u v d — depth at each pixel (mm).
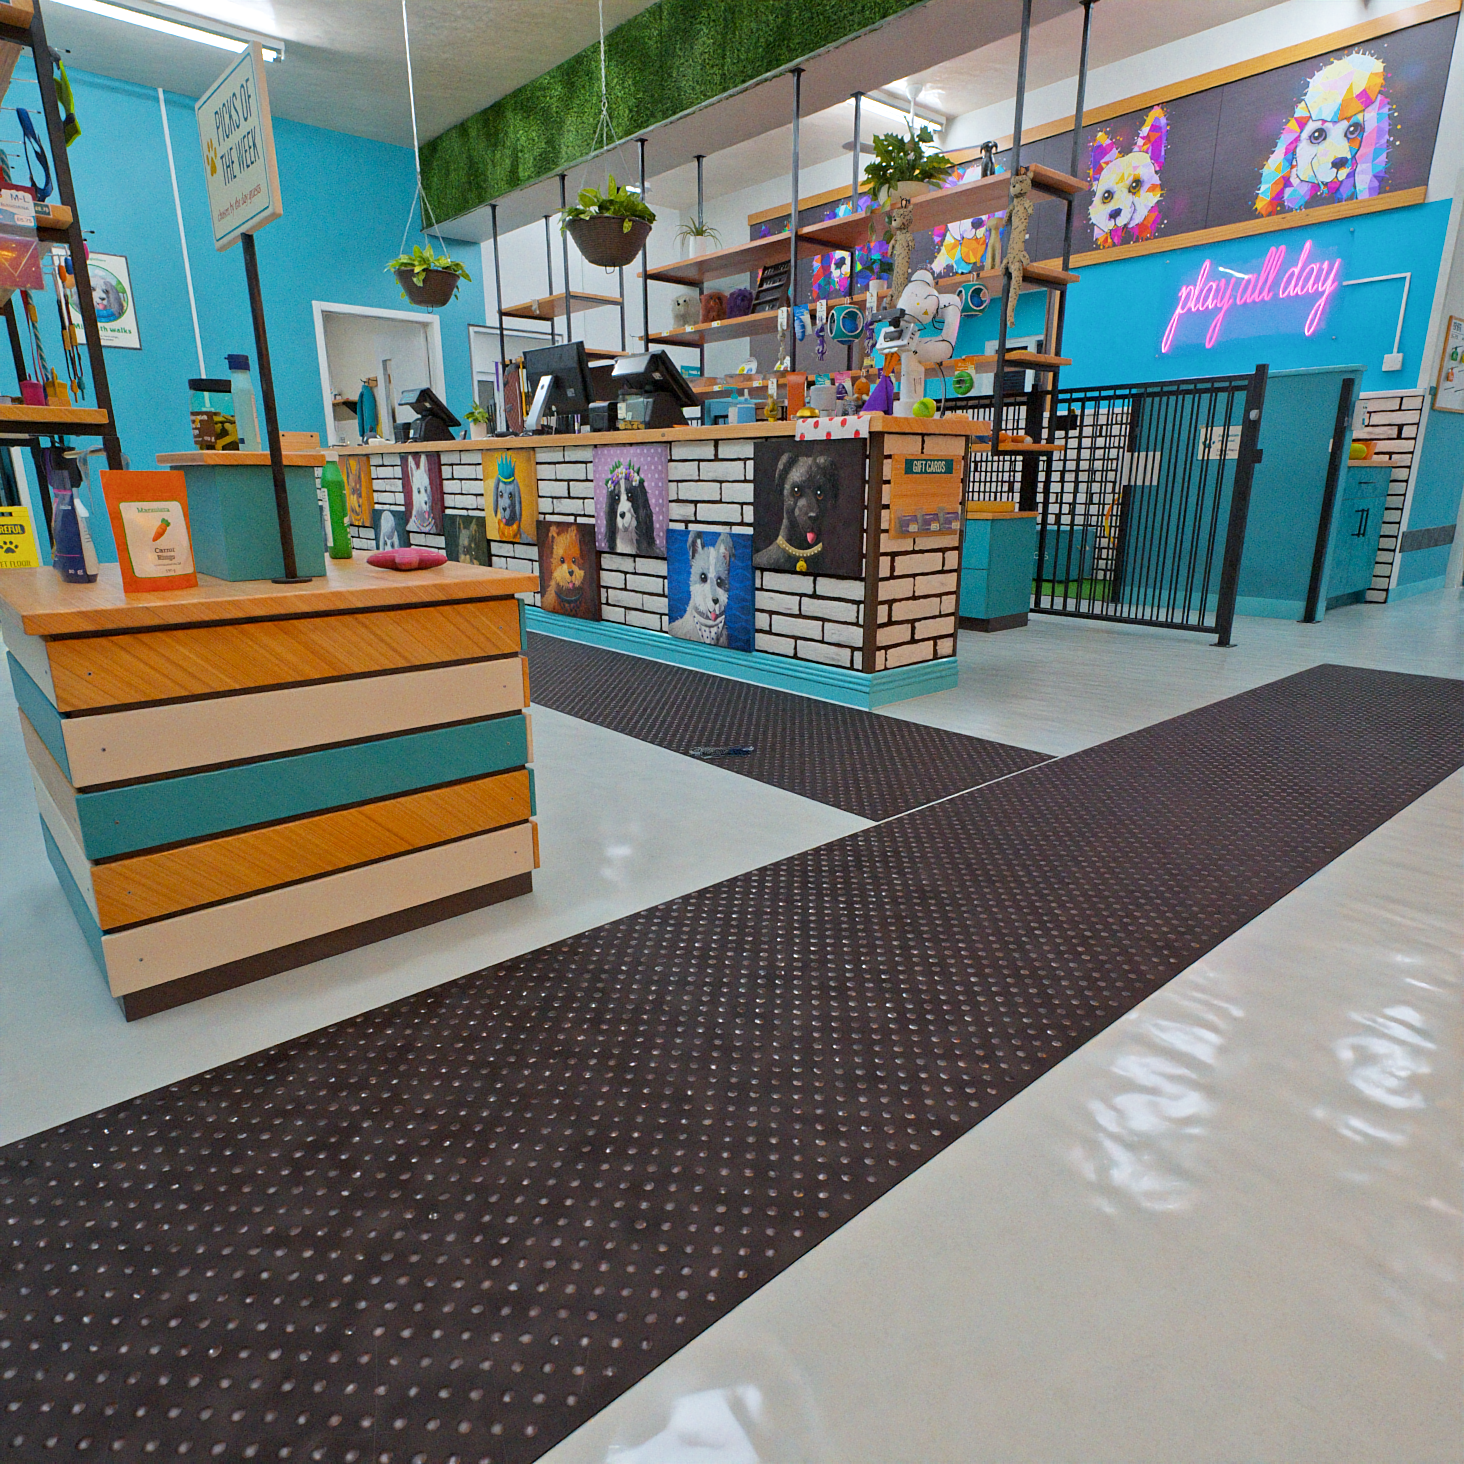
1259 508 5093
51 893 1794
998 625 4729
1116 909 1706
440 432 5733
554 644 4382
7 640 1653
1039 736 2839
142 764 1307
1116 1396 816
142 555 1364
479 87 6675
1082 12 5642
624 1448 773
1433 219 5225
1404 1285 929
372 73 6461
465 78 6528
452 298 8370
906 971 1493
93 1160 1095
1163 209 6230
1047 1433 785
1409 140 5244
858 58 4731
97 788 1288
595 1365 840
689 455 3645
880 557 3075
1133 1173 1070
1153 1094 1205
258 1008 1403
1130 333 6522
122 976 1342
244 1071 1252
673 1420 794
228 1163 1087
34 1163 1092
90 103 6535
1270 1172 1074
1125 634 4632
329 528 1902
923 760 2594
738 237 9156
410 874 1600
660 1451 770
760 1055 1278
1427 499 5800
